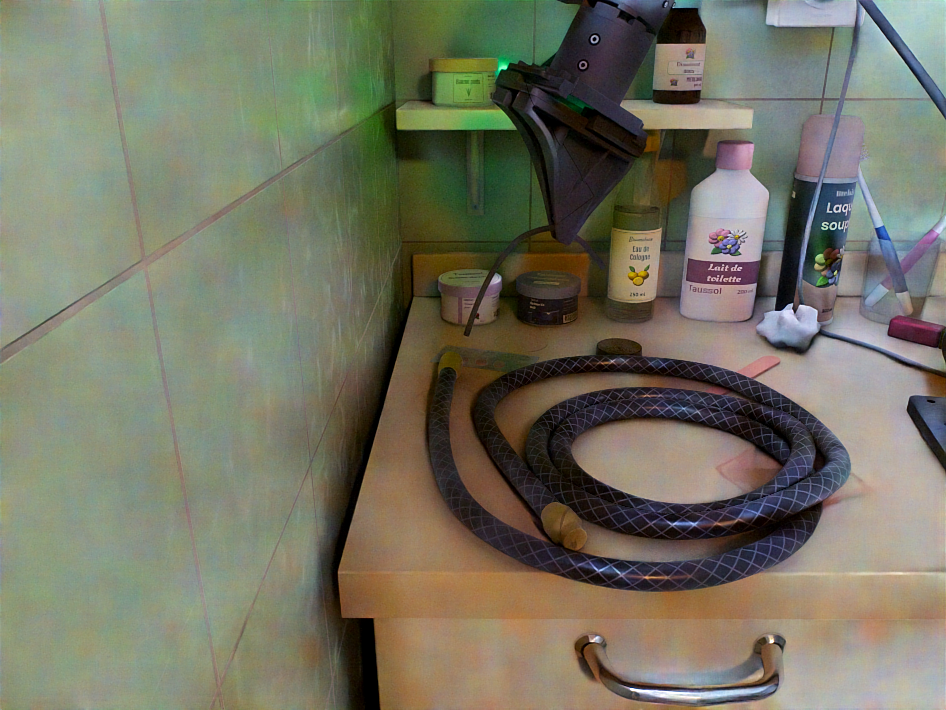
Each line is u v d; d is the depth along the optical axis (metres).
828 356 0.686
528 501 0.454
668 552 0.423
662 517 0.425
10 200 0.145
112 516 0.185
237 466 0.280
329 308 0.447
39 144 0.154
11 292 0.145
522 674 0.484
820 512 0.441
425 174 0.817
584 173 0.554
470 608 0.417
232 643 0.273
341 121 0.485
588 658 0.461
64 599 0.163
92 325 0.175
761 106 0.785
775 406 0.571
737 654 0.476
